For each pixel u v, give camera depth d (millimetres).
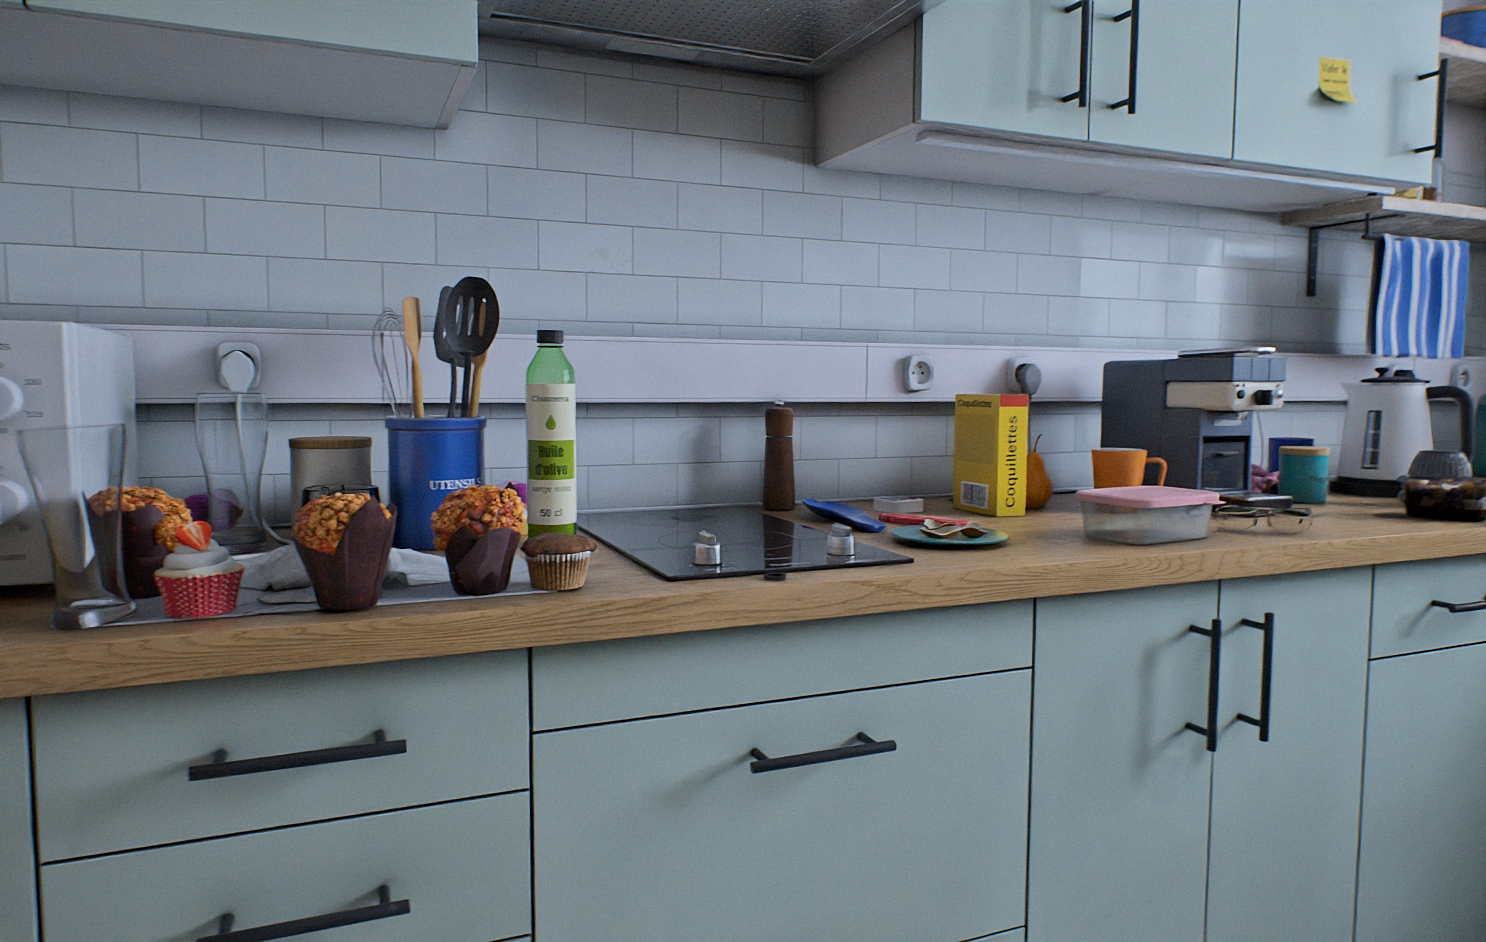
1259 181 1710
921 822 1128
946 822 1142
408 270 1427
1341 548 1328
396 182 1413
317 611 879
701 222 1596
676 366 1544
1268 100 1624
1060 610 1185
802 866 1071
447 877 922
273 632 821
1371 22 1706
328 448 1234
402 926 909
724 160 1604
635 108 1541
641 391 1525
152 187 1296
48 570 920
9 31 1041
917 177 1747
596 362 1494
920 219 1756
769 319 1655
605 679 968
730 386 1582
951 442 1815
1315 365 2102
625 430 1571
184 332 1279
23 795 785
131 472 1191
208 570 840
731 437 1643
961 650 1133
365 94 1262
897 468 1774
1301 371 2087
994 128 1420
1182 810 1288
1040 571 1131
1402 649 1439
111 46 1086
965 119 1400
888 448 1763
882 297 1737
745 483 1659
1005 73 1420
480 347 1214
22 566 912
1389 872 1463
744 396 1593
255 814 853
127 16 1002
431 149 1428
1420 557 1393
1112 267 1933
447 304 1183
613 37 1448
